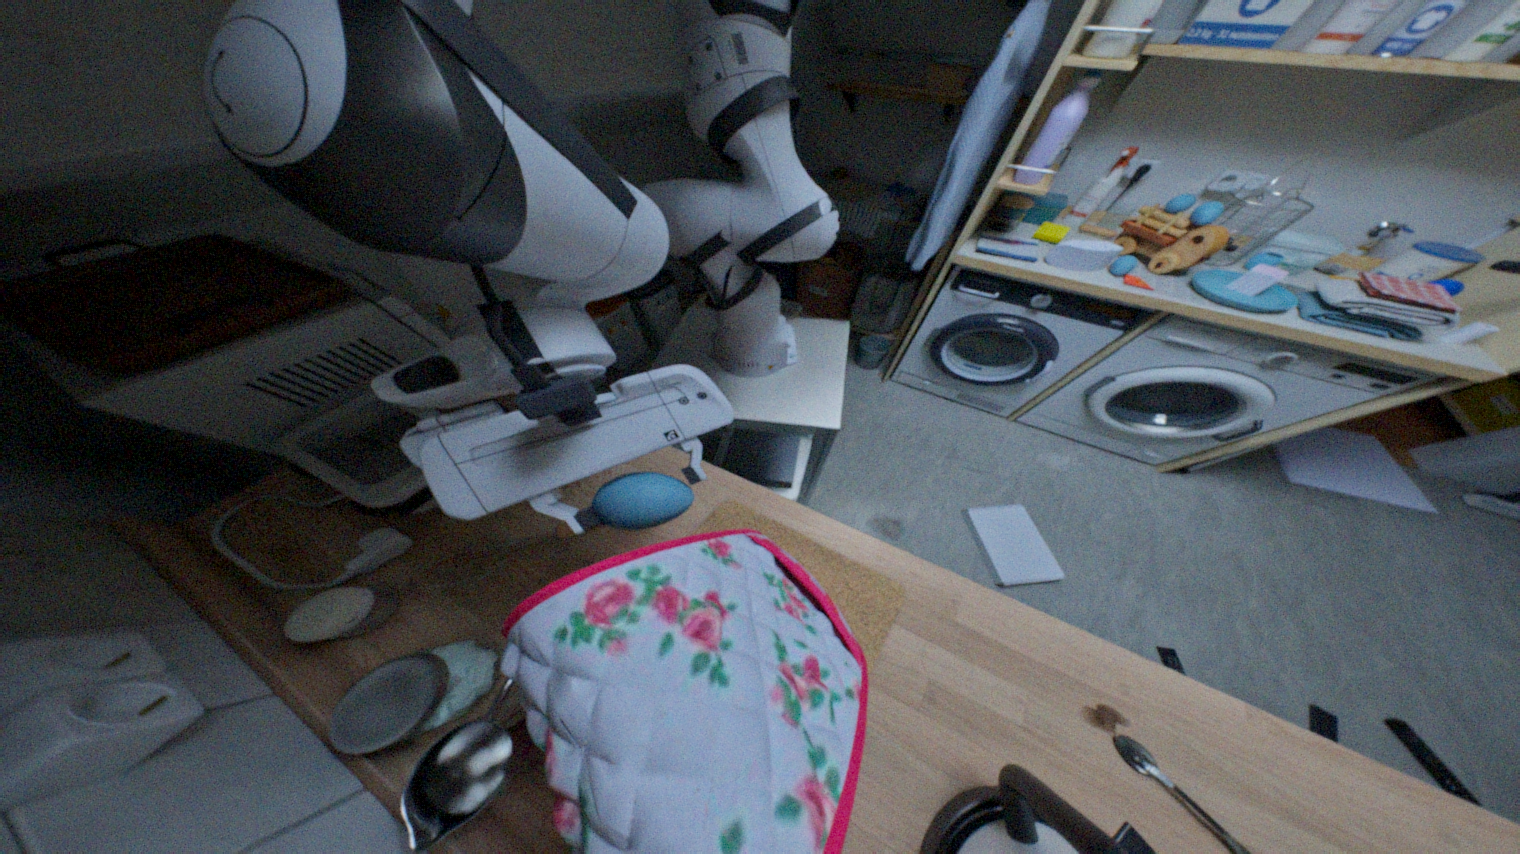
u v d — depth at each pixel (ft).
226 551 1.506
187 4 1.314
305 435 1.616
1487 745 3.250
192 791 0.801
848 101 4.399
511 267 0.612
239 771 0.877
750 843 0.417
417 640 1.337
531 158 0.485
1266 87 3.160
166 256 1.916
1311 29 2.850
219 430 1.607
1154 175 3.924
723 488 1.798
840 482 4.835
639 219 0.706
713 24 1.025
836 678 0.753
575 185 0.556
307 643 1.318
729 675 0.575
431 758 0.945
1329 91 3.043
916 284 5.388
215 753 0.887
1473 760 3.180
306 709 1.092
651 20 2.568
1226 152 3.568
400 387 0.670
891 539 4.336
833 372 2.349
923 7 3.635
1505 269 2.573
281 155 0.371
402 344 1.980
